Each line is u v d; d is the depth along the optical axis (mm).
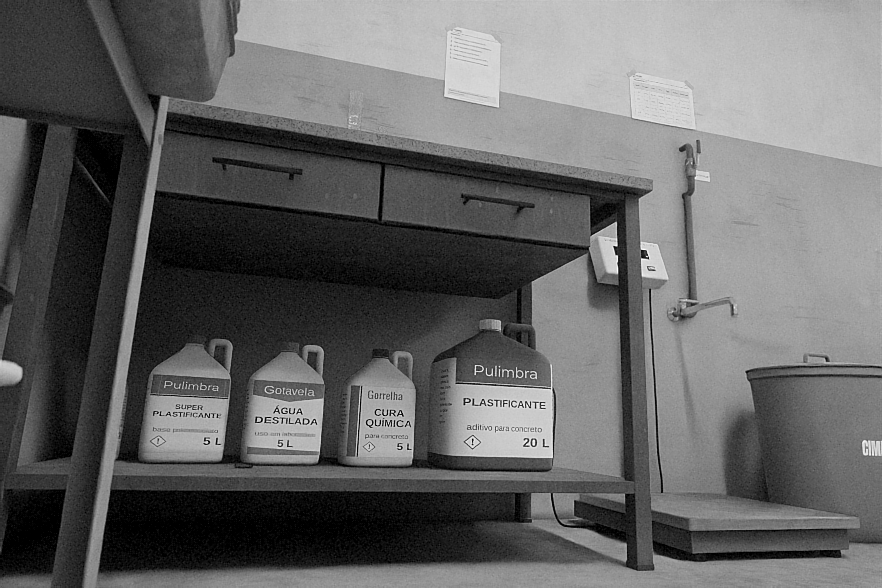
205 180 1145
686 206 2273
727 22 2566
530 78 2220
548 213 1343
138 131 550
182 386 1313
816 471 1741
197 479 1039
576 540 1550
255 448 1326
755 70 2555
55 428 1395
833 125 2620
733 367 2211
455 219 1276
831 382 1749
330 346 1814
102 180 1361
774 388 1860
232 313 1753
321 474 1163
